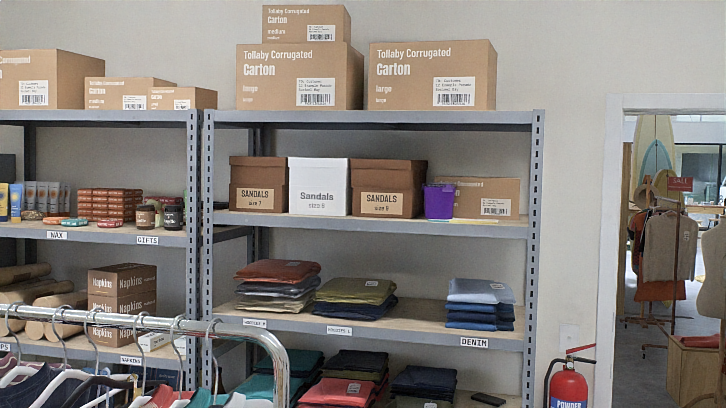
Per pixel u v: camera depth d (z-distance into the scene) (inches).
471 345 87.20
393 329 89.87
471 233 86.58
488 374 109.40
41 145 128.40
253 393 98.48
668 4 99.75
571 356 101.30
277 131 116.26
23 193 121.22
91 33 124.37
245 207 97.80
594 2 102.31
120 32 122.85
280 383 38.42
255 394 97.89
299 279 98.77
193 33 119.23
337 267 114.87
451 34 107.94
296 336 117.44
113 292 103.05
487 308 89.44
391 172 92.03
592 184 103.80
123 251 125.17
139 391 106.64
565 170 104.69
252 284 100.88
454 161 108.92
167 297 123.38
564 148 104.55
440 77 91.87
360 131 112.57
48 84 106.45
